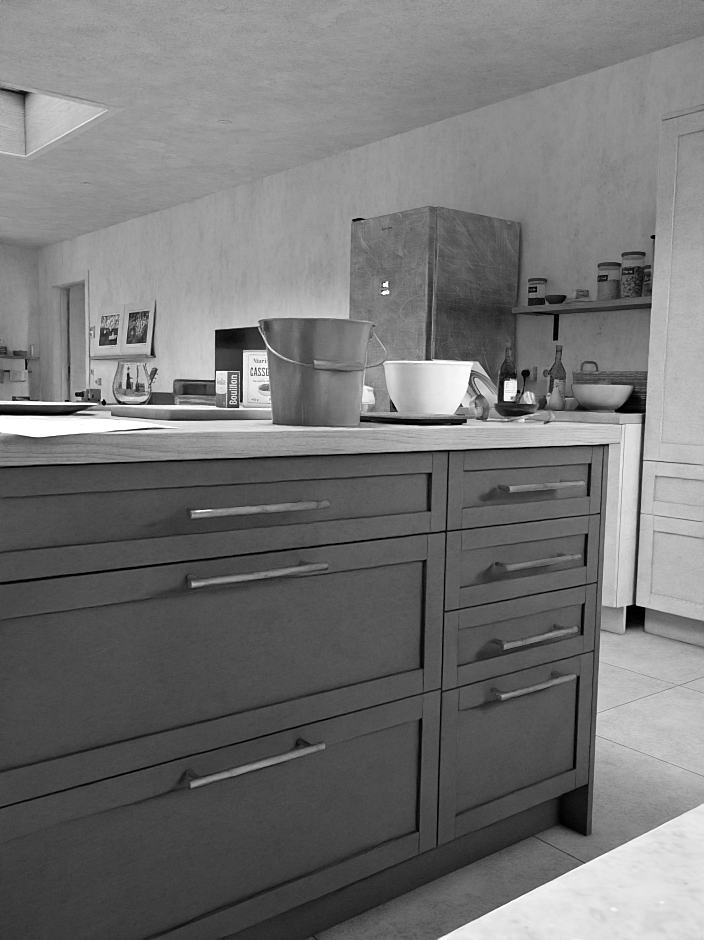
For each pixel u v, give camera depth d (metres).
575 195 4.337
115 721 1.243
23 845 1.177
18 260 10.025
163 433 1.219
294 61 4.171
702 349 3.344
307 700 1.442
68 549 1.170
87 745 1.220
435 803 1.652
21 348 10.129
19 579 1.134
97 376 8.998
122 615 1.235
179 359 7.610
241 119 5.084
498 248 4.490
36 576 1.147
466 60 4.116
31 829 1.173
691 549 3.415
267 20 3.716
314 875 1.484
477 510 1.654
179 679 1.300
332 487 1.446
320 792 1.486
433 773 1.641
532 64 4.151
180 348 7.587
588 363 4.065
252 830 1.406
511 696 1.694
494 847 1.878
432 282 4.229
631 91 4.073
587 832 1.963
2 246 9.906
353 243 4.620
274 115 4.997
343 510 1.464
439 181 5.062
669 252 3.425
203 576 1.301
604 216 4.213
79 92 4.684
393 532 1.527
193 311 7.379
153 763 1.277
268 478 1.357
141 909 1.295
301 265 6.150
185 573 1.282
